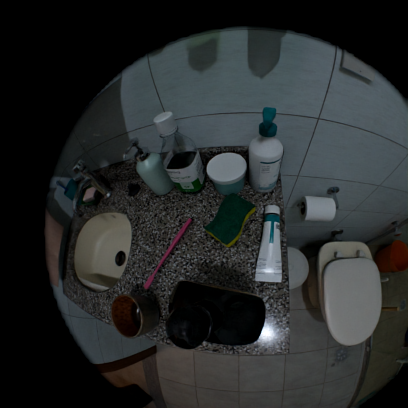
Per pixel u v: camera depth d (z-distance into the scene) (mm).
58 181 248
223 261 328
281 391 798
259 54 153
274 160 286
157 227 357
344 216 703
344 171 420
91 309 270
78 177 363
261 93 232
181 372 849
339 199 567
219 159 343
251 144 284
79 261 377
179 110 256
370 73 116
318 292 766
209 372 864
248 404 752
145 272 317
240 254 334
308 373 849
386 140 277
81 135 208
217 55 152
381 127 247
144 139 310
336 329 597
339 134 302
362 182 455
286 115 276
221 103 252
